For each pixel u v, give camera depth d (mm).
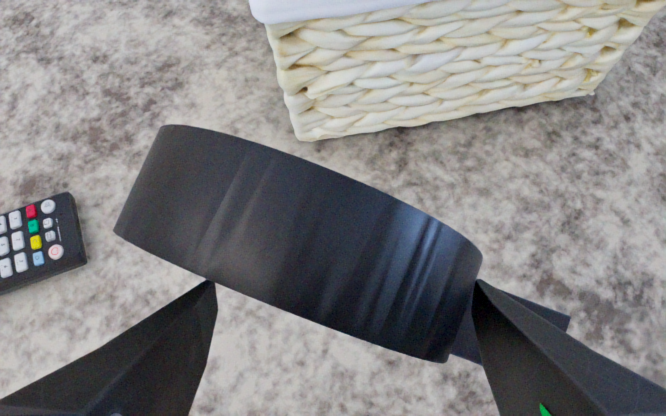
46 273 284
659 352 264
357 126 311
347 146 325
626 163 314
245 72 353
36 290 290
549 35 267
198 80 351
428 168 317
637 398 71
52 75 358
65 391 76
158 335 95
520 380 96
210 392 265
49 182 321
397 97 296
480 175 313
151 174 96
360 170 317
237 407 261
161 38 368
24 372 270
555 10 246
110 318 283
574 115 330
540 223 299
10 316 284
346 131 316
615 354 265
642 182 308
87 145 331
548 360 85
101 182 319
